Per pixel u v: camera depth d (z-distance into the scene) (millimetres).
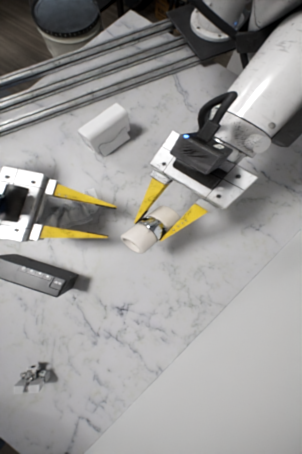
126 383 424
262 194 481
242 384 267
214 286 452
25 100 496
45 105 505
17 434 410
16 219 286
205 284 452
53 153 488
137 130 499
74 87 512
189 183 266
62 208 464
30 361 428
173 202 476
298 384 218
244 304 402
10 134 494
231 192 250
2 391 420
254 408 232
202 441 246
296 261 387
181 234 466
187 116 505
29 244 459
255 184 484
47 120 499
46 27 1030
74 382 423
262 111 200
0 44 1464
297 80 185
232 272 456
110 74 518
